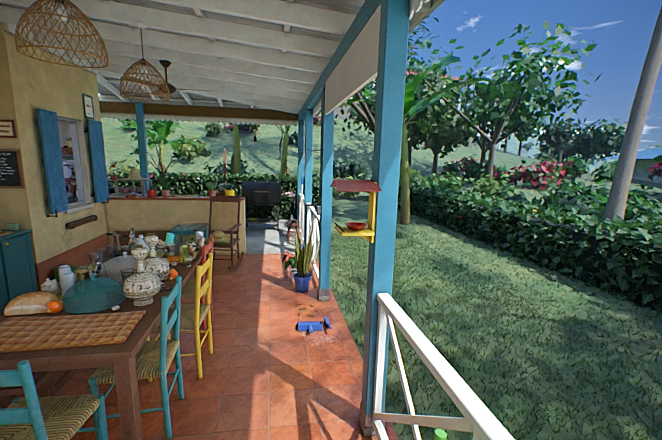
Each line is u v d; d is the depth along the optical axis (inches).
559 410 93.44
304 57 146.86
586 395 97.81
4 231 135.04
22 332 67.77
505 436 36.58
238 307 150.93
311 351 117.77
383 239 73.47
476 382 103.18
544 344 126.52
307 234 232.23
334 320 141.01
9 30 134.64
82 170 193.69
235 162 426.69
